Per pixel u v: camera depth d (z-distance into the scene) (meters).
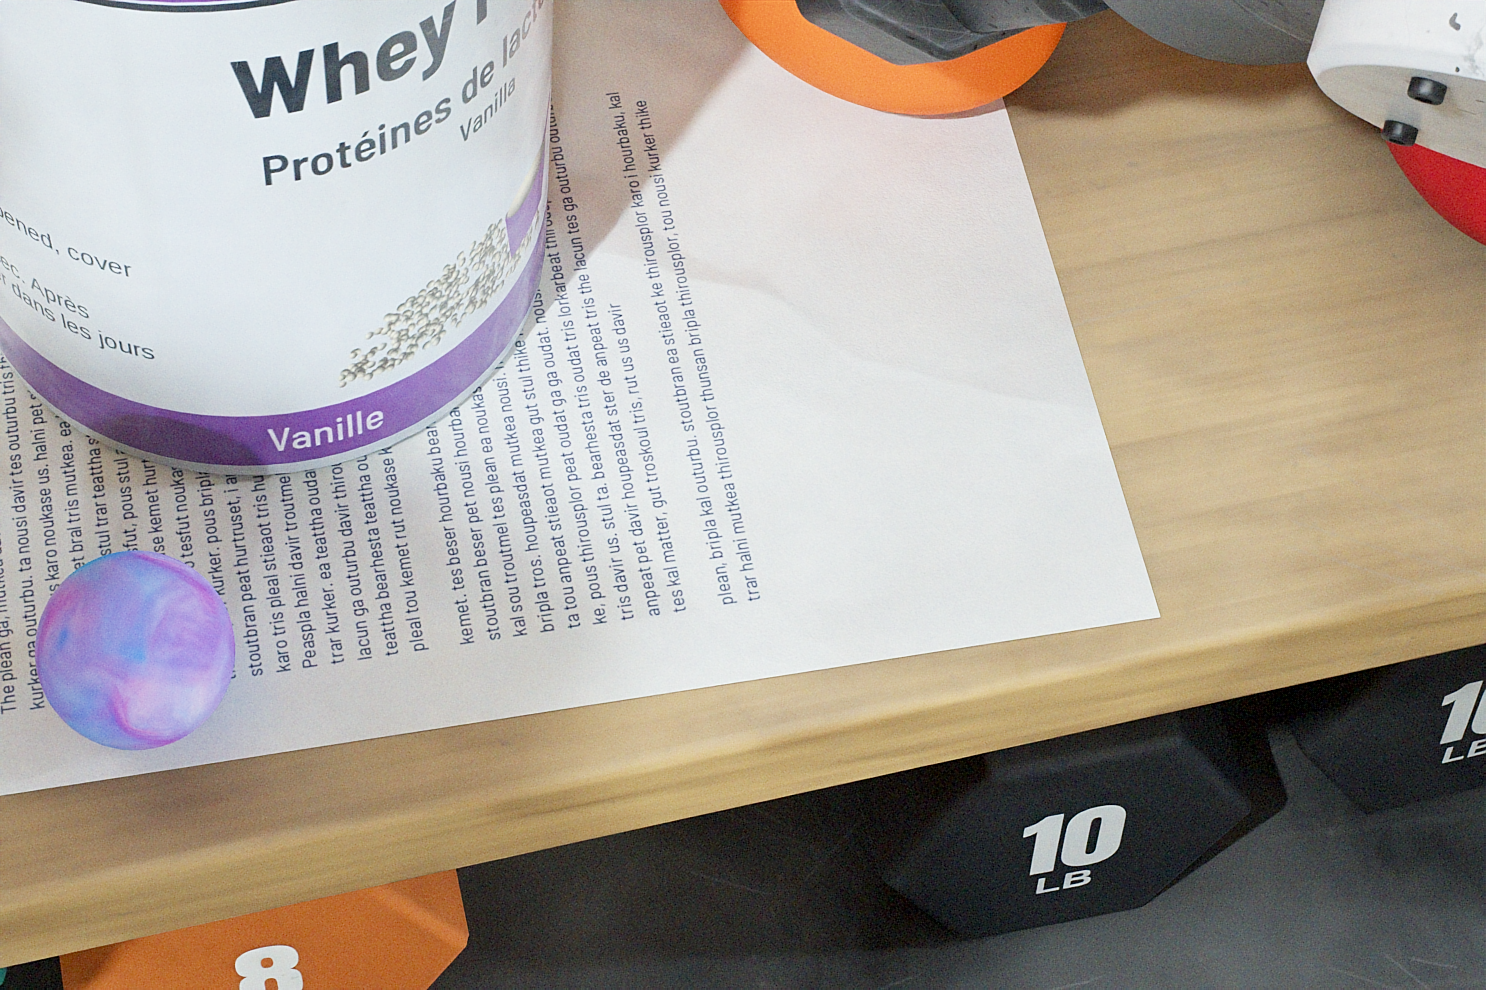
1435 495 0.695
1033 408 0.705
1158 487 0.695
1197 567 0.685
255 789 0.653
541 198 0.692
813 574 0.681
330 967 0.920
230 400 0.667
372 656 0.669
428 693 0.665
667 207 0.732
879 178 0.737
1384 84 0.465
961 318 0.717
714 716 0.663
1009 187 0.736
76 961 0.913
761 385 0.706
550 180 0.735
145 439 0.683
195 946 0.895
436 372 0.684
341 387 0.670
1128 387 0.709
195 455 0.683
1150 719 0.920
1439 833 1.007
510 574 0.680
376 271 0.646
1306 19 0.532
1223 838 1.004
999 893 0.961
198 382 0.662
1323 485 0.696
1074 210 0.734
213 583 0.677
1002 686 0.670
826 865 0.997
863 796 0.954
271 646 0.670
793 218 0.731
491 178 0.653
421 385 0.683
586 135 0.742
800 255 0.725
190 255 0.630
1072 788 0.922
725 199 0.733
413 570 0.680
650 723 0.662
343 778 0.654
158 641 0.631
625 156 0.739
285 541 0.683
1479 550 0.688
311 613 0.674
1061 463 0.697
